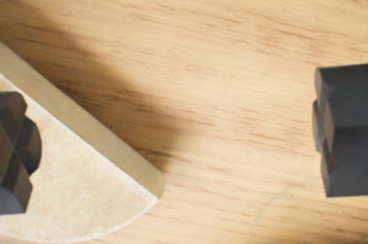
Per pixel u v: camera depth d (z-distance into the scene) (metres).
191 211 0.254
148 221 0.256
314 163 0.247
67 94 0.236
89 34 0.228
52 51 0.230
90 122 0.230
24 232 0.225
